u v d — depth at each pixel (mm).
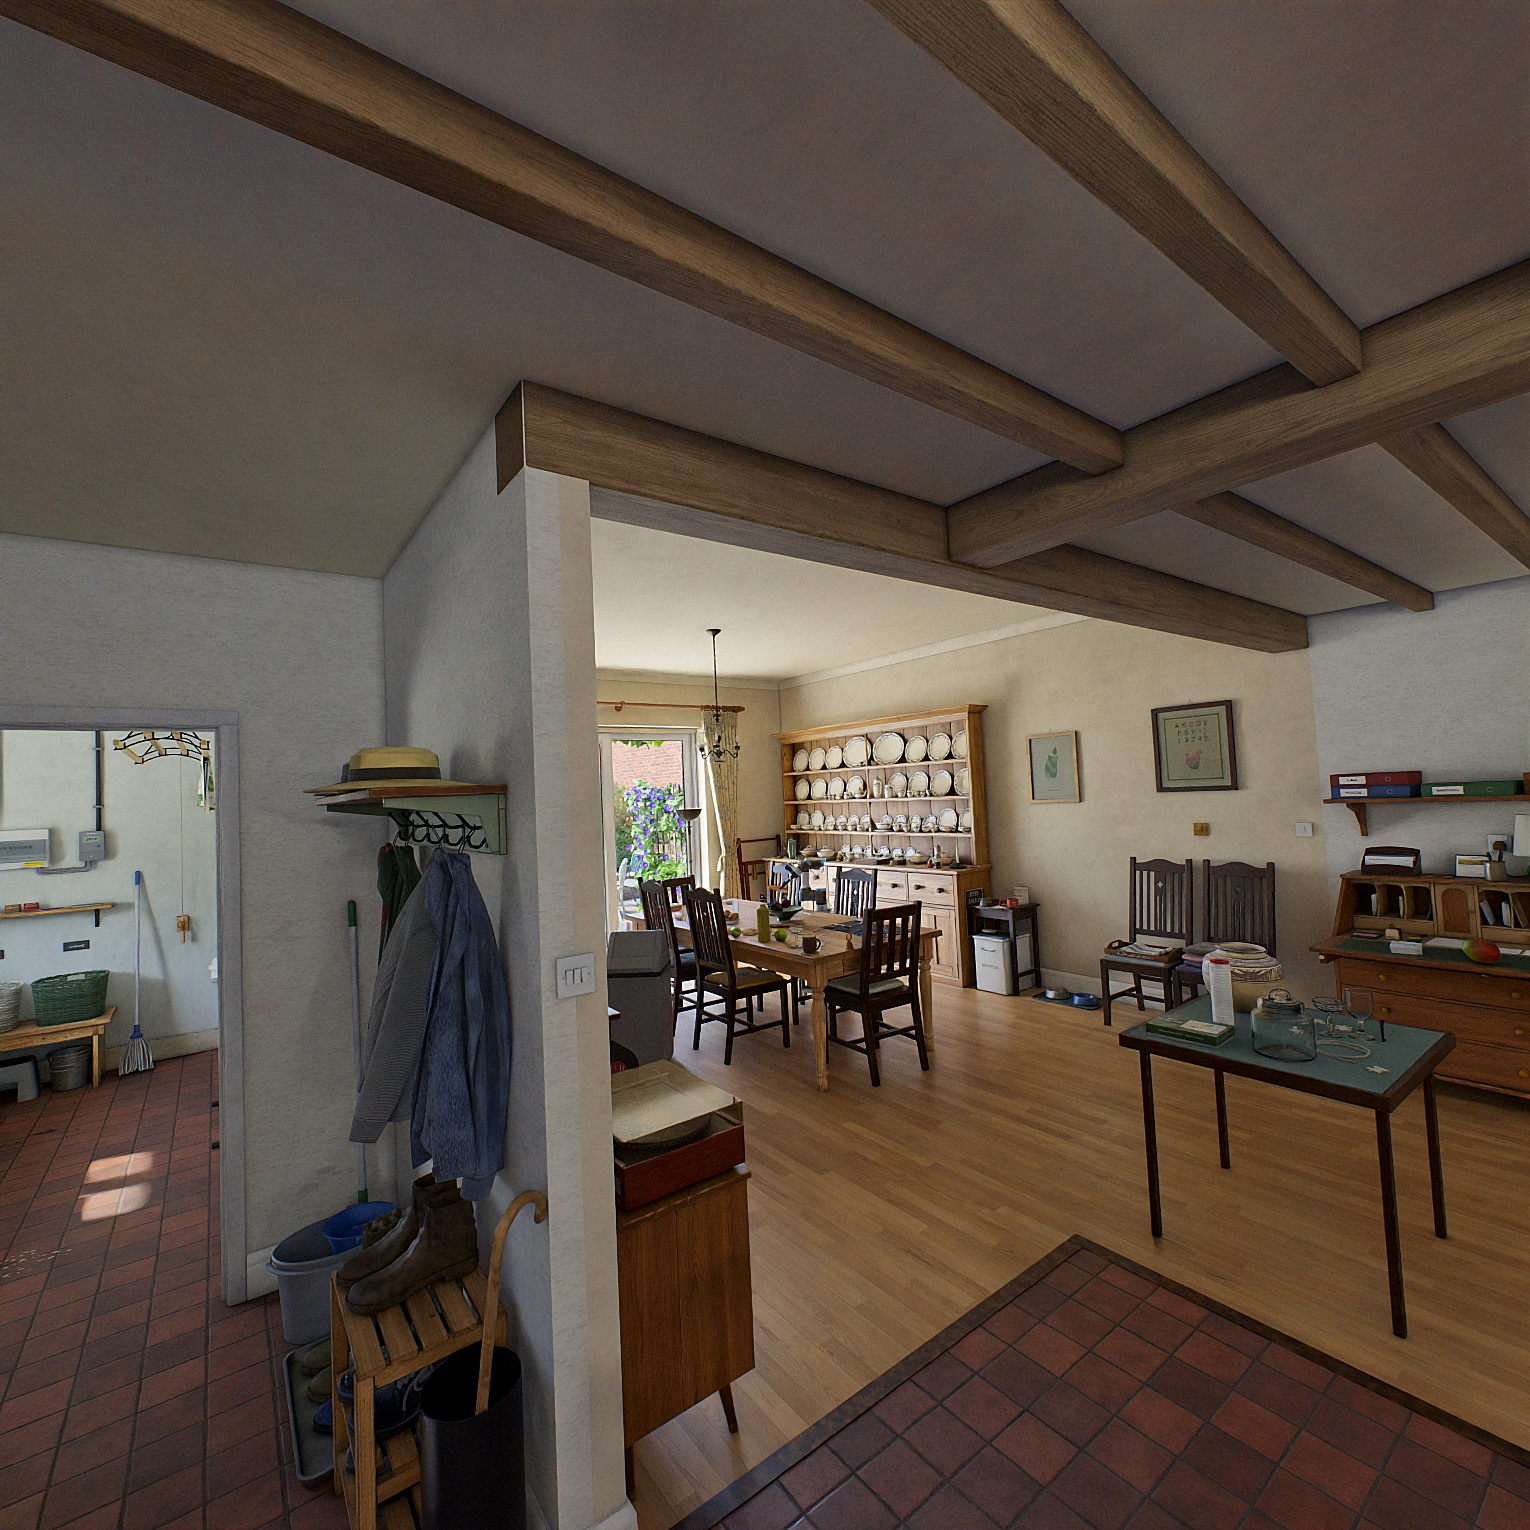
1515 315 1393
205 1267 2763
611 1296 1614
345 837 2845
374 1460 1529
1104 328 1538
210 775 4208
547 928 1581
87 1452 1972
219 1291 2619
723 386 1690
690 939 5211
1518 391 1507
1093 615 3338
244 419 1735
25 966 4833
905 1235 2759
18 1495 1855
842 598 5063
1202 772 5016
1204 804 5018
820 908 5847
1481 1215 2718
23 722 2330
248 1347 2335
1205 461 1830
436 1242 1801
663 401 1741
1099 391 1788
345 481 2083
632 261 1150
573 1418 1548
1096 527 2205
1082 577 2981
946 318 1481
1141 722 5353
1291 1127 3453
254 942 2652
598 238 1100
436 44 904
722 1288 1895
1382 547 3178
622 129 1031
